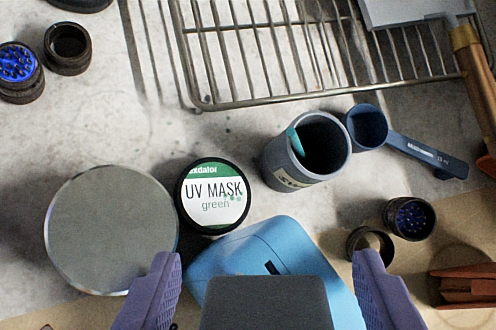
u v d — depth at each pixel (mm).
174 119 367
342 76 420
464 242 417
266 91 395
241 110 385
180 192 334
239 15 403
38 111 340
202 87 380
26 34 349
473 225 424
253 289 131
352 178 401
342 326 233
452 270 381
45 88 345
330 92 370
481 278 353
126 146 352
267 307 122
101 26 367
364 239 390
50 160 335
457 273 365
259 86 394
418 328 169
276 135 389
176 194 333
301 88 405
